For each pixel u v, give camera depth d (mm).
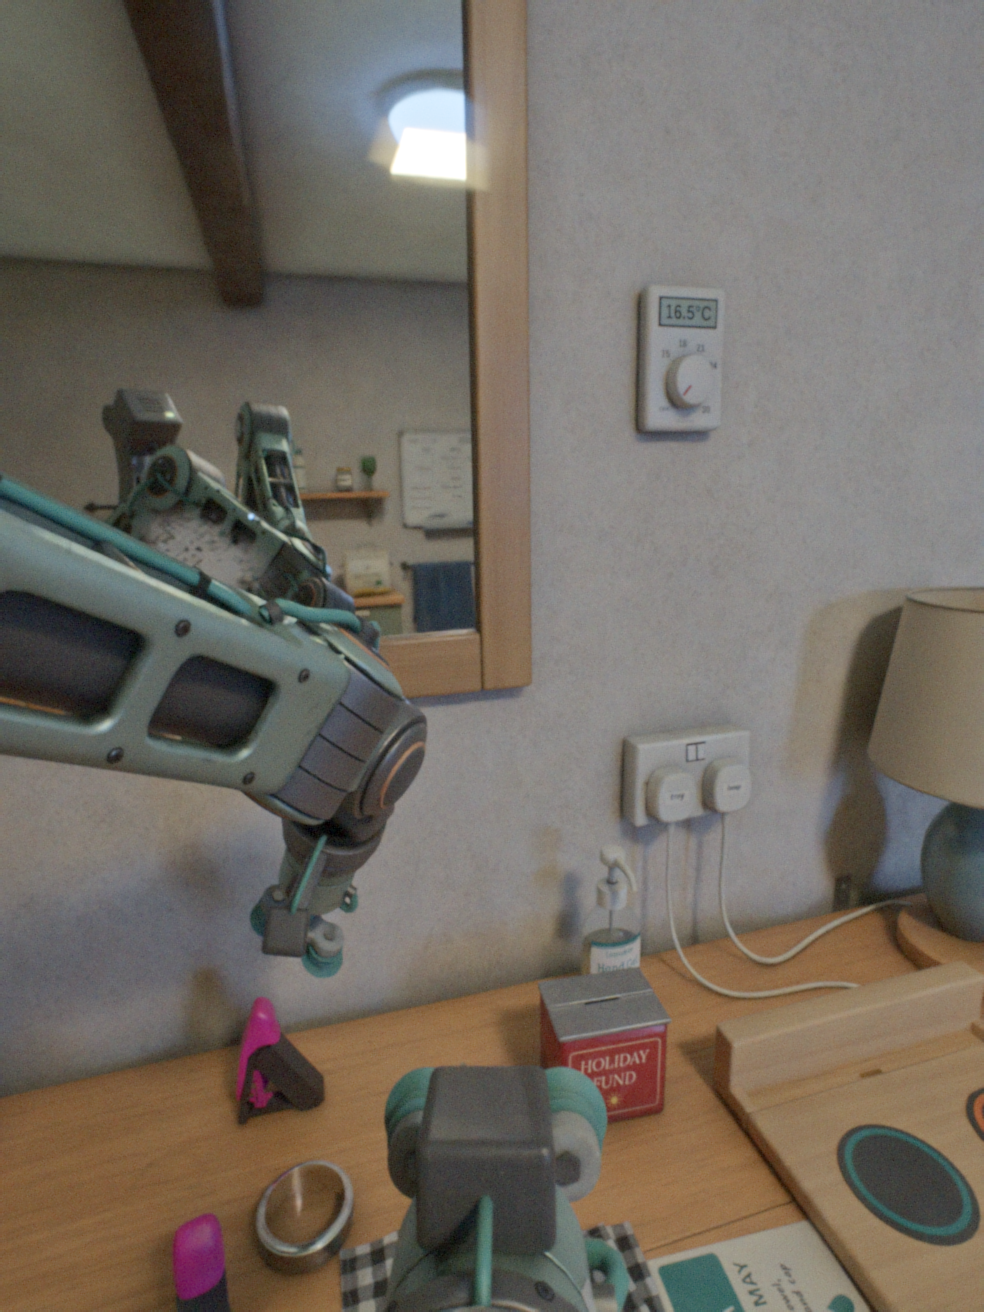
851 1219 503
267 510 628
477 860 767
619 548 743
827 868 911
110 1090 655
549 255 665
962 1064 633
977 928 772
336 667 312
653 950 858
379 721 343
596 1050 587
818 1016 631
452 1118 163
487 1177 152
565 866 799
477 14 586
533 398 687
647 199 681
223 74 557
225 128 564
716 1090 638
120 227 557
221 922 701
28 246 543
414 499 662
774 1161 557
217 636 248
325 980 744
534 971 815
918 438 822
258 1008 604
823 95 710
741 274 722
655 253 693
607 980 645
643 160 672
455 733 731
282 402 614
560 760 771
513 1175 152
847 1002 647
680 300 686
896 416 808
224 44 554
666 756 766
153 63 544
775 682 831
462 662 692
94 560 205
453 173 617
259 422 612
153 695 237
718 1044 625
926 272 782
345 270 608
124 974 684
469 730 735
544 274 667
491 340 640
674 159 680
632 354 706
